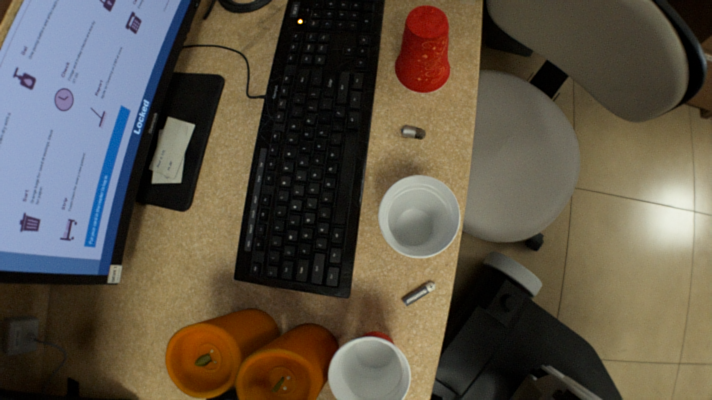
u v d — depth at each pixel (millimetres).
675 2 856
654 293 1036
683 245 1047
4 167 252
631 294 1052
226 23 545
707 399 905
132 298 476
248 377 305
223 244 472
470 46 480
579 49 532
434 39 373
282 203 450
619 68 489
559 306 1090
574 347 906
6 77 239
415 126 468
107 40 345
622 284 1065
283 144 465
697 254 1030
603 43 484
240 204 480
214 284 463
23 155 271
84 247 358
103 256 388
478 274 1151
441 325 416
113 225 400
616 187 1132
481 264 1156
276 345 310
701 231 1042
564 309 1084
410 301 417
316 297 443
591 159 1165
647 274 1055
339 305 437
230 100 514
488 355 922
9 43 233
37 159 287
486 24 1321
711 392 907
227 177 490
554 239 1135
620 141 1160
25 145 272
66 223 331
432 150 459
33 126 277
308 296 444
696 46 371
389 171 461
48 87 286
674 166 1107
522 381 911
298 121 464
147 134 440
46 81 282
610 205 1124
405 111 473
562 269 1111
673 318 1004
